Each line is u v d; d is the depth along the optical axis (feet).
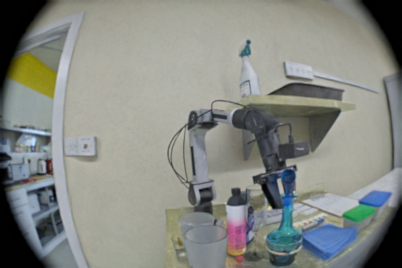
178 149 2.636
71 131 2.368
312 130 2.999
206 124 2.094
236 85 2.847
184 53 2.746
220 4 2.935
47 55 6.037
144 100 2.600
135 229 2.437
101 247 2.298
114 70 2.546
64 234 5.635
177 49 2.732
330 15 3.572
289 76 3.002
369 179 3.376
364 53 3.752
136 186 2.498
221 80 2.811
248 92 2.223
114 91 2.530
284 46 3.087
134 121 2.557
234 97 2.826
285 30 3.139
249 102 1.847
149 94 2.617
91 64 2.481
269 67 2.980
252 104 1.897
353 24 3.838
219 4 2.932
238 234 1.459
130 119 2.549
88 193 2.353
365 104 3.487
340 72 3.355
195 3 2.852
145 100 2.602
